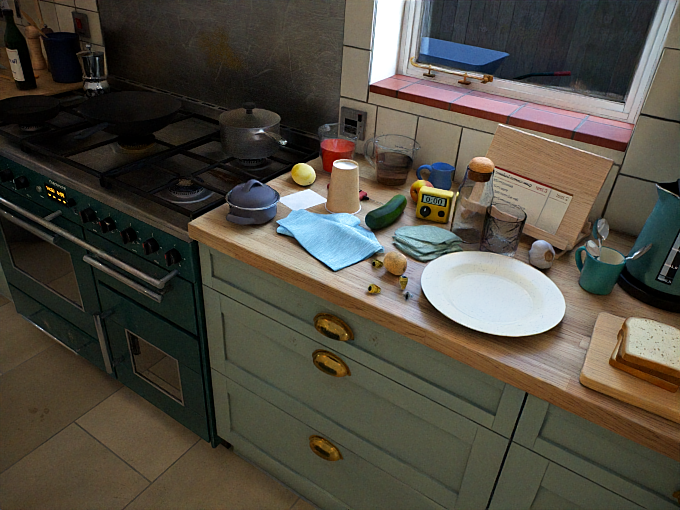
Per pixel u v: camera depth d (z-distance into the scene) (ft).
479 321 3.114
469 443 3.487
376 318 3.331
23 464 5.578
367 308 3.338
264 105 5.810
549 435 3.094
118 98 5.738
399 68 5.327
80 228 5.095
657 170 3.923
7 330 7.267
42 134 5.401
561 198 3.940
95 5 6.644
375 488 4.296
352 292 3.400
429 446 3.719
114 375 6.132
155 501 5.310
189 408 5.411
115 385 6.547
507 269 3.608
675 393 2.711
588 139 4.116
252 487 5.493
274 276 3.848
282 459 4.936
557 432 3.053
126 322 5.387
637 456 2.827
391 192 4.654
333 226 3.844
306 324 3.873
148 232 4.427
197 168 5.196
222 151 5.586
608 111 4.444
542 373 2.875
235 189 4.038
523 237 4.109
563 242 3.788
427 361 3.390
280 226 4.032
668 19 3.963
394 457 3.965
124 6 6.390
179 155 5.439
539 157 4.047
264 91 5.727
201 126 6.179
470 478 3.583
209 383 5.031
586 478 3.051
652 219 3.407
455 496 3.747
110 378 6.638
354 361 3.751
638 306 3.433
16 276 6.552
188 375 5.118
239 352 4.582
